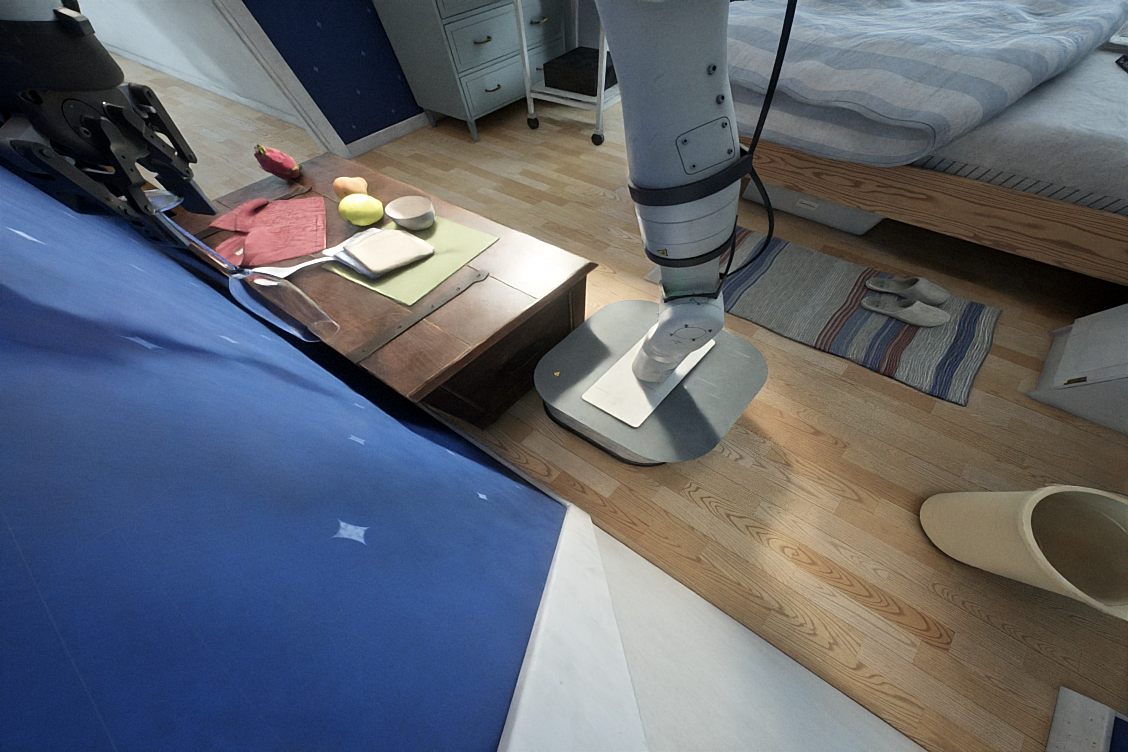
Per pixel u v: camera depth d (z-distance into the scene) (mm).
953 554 768
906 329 1125
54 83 171
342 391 519
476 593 197
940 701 676
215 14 1221
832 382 1040
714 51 208
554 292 635
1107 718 612
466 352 566
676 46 204
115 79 187
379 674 112
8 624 72
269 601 113
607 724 139
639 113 236
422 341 579
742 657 452
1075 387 898
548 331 789
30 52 160
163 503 125
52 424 128
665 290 480
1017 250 1009
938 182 974
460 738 108
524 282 642
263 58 1323
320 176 846
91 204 211
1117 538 661
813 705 437
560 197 1555
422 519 249
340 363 832
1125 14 864
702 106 225
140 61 2502
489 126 1910
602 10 195
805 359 1084
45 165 179
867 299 1169
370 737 93
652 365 633
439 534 242
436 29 1359
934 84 803
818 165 1100
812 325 1141
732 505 871
